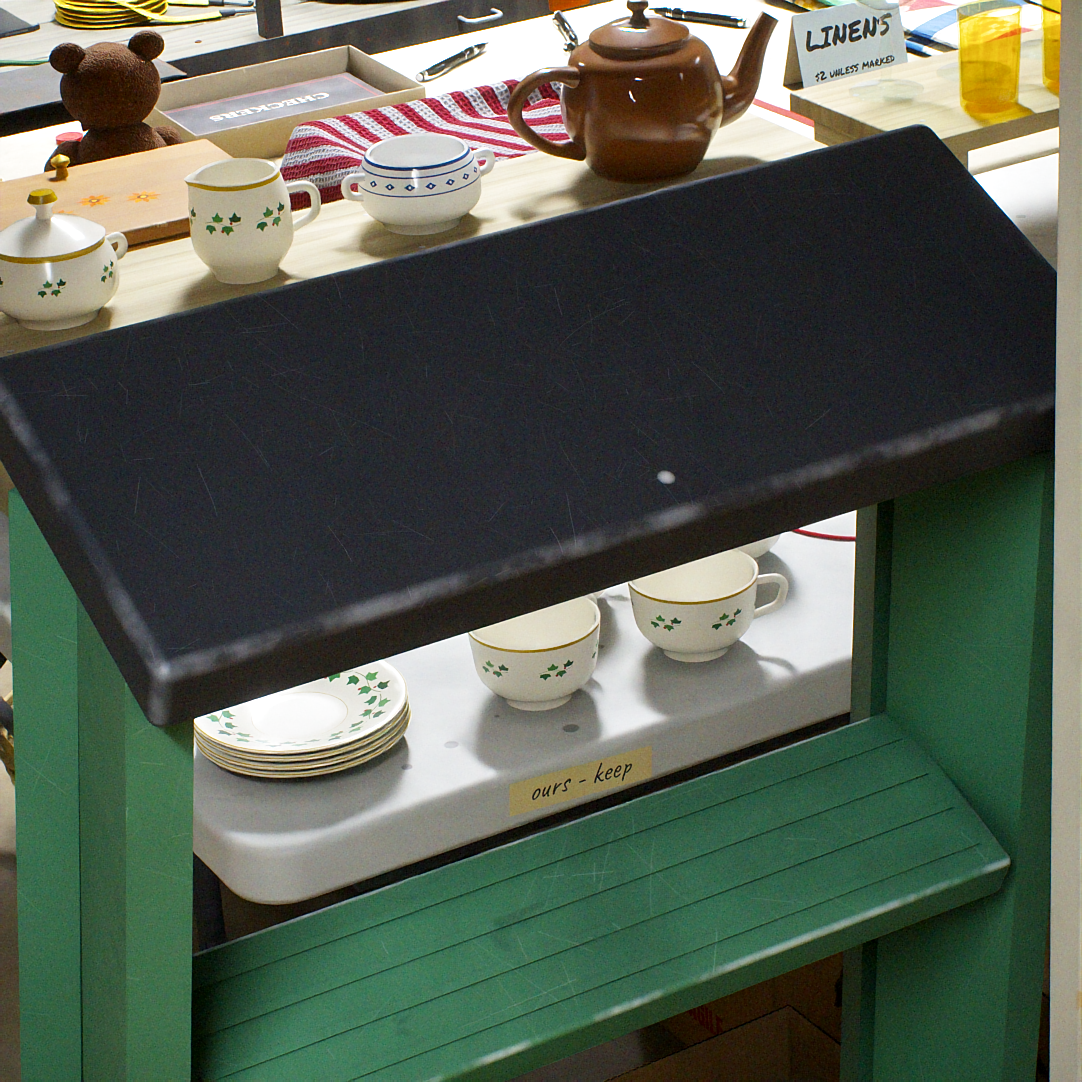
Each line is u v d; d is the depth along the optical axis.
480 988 1.144
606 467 1.022
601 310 1.073
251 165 2.525
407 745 2.093
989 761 1.224
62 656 1.057
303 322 1.047
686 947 1.170
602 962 1.160
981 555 1.176
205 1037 1.113
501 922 1.165
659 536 1.014
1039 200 2.969
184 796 0.999
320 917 1.155
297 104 3.350
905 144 1.158
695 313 1.079
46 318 2.425
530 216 2.608
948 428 1.060
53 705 1.071
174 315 1.041
